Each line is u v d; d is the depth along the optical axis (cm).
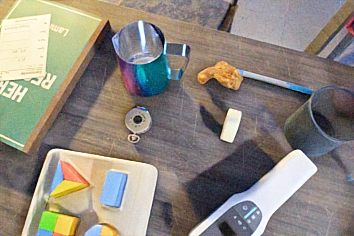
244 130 48.7
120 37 44.5
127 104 50.7
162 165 46.7
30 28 54.1
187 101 50.8
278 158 46.9
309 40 144.5
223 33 56.0
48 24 54.4
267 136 48.3
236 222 38.1
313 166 40.6
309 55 54.0
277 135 48.4
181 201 44.6
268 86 51.7
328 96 43.8
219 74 50.3
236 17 150.0
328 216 43.5
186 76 52.7
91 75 52.9
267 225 43.2
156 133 48.7
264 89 51.5
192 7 93.6
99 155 47.4
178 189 45.3
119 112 50.2
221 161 46.8
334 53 103.3
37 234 39.8
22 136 46.4
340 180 45.5
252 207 38.6
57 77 50.3
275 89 51.5
